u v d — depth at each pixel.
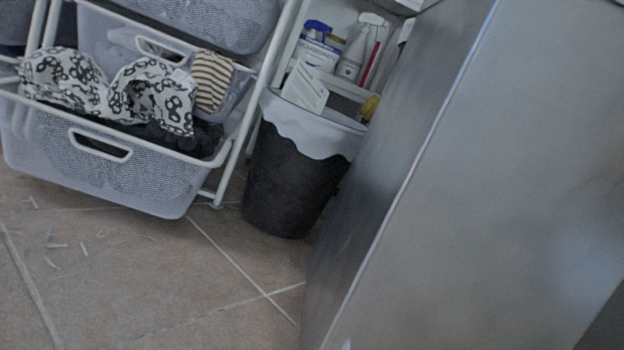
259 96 0.804
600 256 0.428
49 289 0.509
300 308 0.688
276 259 0.812
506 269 0.436
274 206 0.872
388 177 0.483
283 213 0.876
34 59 0.625
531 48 0.374
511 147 0.400
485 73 0.381
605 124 0.391
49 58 0.631
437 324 0.457
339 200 0.763
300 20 1.154
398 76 0.681
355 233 0.533
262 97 0.835
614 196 0.410
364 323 0.460
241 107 1.515
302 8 1.145
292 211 0.876
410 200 0.418
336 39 1.309
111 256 0.616
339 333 0.465
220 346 0.535
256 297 0.667
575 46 0.372
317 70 1.202
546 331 0.455
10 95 0.588
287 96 0.920
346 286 0.472
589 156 0.399
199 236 0.775
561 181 0.407
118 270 0.593
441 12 0.558
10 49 0.886
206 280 0.656
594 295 0.441
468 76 0.383
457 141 0.400
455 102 0.390
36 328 0.450
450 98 0.390
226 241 0.799
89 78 0.666
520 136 0.396
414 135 0.446
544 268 0.434
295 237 0.921
